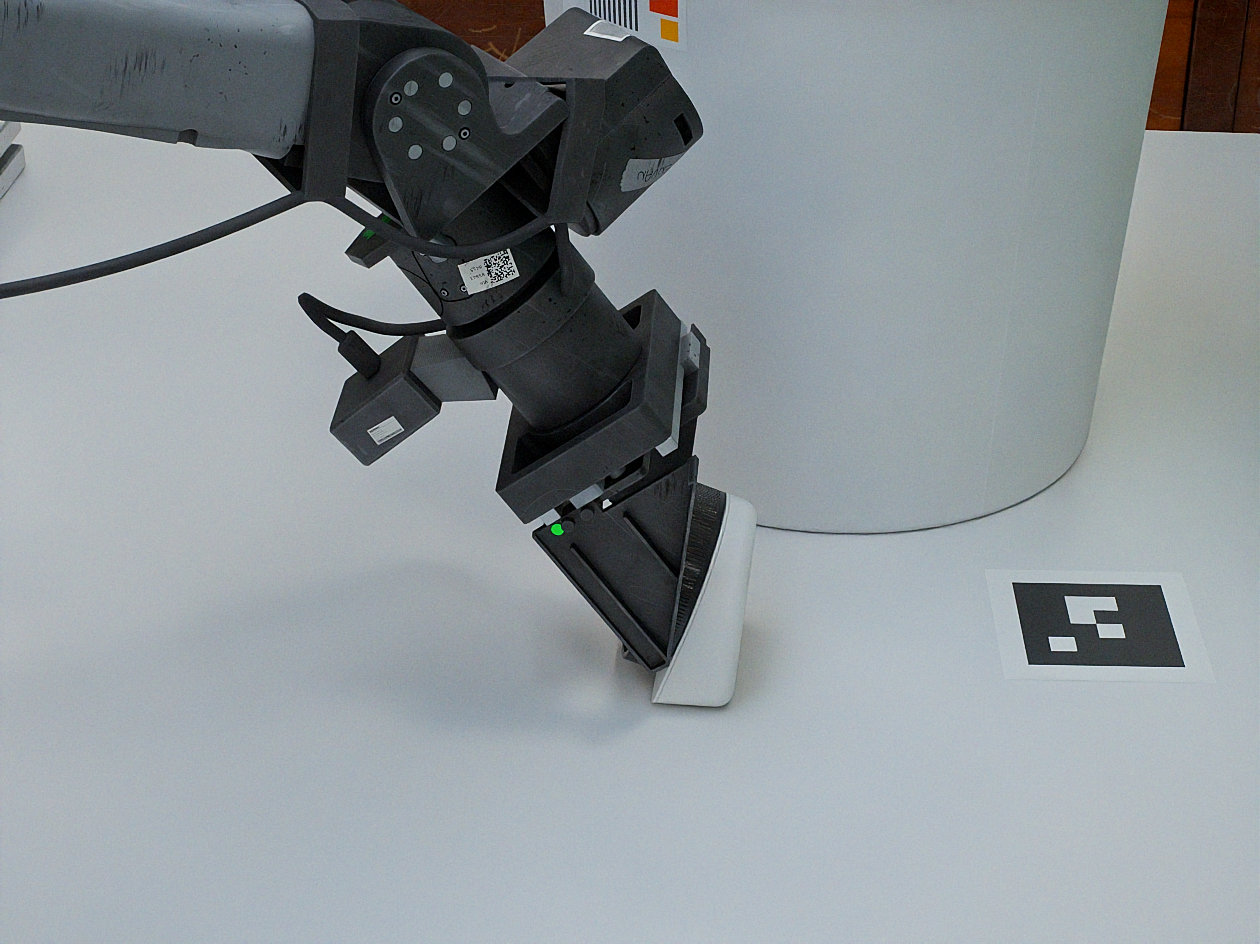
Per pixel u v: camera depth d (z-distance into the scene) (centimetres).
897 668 104.8
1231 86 295.5
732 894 91.5
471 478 119.3
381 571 111.7
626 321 102.1
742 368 110.9
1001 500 116.0
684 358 99.6
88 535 114.4
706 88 104.3
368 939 89.2
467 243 93.0
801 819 95.6
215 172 153.5
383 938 89.3
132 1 81.6
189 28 82.8
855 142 103.6
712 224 107.7
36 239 144.4
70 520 115.6
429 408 97.4
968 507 115.1
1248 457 121.3
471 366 97.4
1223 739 100.3
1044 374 113.5
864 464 112.4
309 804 96.3
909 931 89.7
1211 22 291.7
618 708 102.2
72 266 141.0
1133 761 98.9
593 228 95.9
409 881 92.2
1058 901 91.2
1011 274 108.8
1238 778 97.9
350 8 86.1
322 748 99.6
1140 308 136.4
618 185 94.7
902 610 108.9
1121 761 98.9
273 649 106.0
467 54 88.8
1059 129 105.9
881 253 106.4
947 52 101.6
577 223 96.6
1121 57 106.8
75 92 81.4
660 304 101.2
